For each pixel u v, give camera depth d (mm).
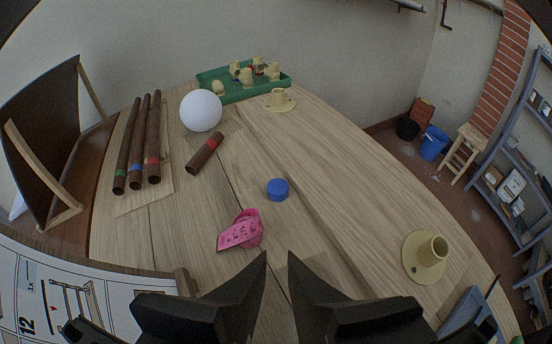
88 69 419
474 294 126
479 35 614
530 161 513
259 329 166
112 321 90
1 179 292
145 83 582
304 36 731
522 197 622
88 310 78
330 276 202
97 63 428
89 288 93
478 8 468
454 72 1027
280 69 807
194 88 600
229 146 371
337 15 701
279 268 215
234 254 230
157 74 584
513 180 668
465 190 1071
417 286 155
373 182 263
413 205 228
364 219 225
